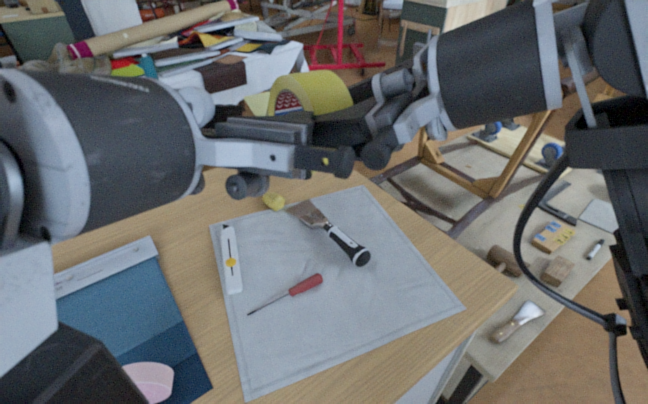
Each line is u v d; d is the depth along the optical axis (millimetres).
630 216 165
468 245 1092
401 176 1390
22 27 3058
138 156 113
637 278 190
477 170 1415
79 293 546
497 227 1153
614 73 144
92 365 106
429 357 466
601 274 1666
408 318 511
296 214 691
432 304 529
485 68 161
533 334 856
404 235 645
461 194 1294
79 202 99
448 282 561
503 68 157
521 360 1348
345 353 471
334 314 518
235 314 520
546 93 157
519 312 898
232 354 473
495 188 1099
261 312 522
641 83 142
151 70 1714
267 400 427
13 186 94
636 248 174
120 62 2021
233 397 430
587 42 156
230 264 576
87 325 506
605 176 165
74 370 101
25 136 95
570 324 1464
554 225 1130
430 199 1274
